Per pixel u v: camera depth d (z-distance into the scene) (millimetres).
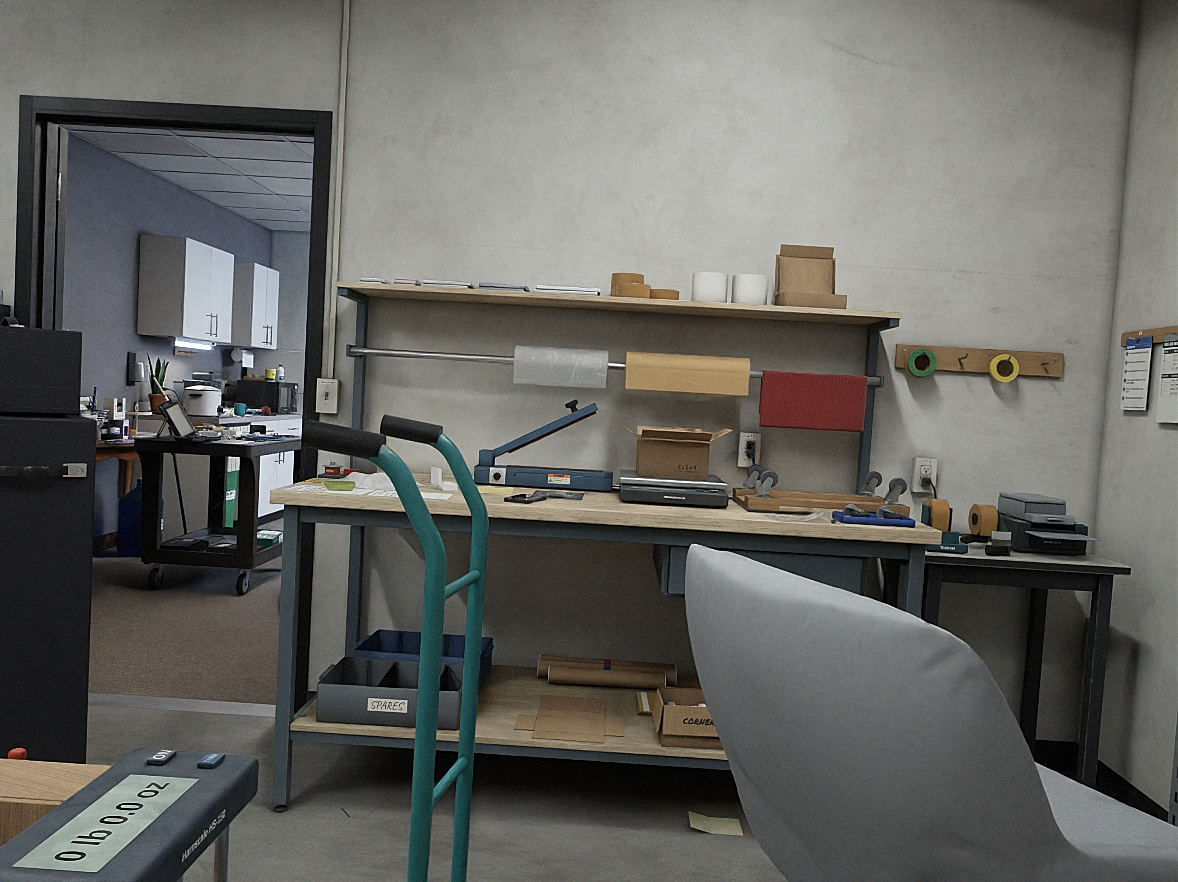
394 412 3271
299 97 3226
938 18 3154
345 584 3306
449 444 1417
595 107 3200
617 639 3289
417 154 3224
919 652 1151
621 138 3203
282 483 7874
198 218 7304
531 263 3232
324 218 3239
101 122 3291
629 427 3251
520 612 3294
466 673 1432
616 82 3194
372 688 2612
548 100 3203
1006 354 3148
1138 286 3037
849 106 3176
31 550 2445
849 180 3189
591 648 3293
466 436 3268
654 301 2940
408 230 3238
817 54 3171
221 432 5489
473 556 1423
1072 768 3263
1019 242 3183
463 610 3299
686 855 2494
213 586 5333
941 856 1201
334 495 2523
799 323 3217
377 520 2563
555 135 3208
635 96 3194
